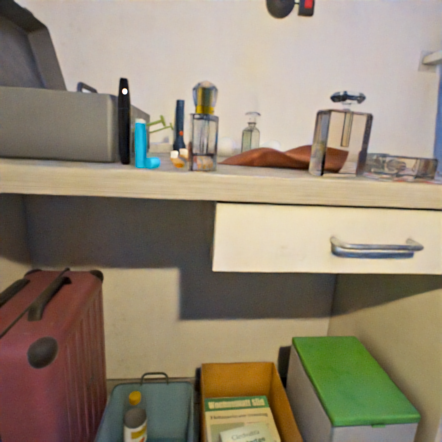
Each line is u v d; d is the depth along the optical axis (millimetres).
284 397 840
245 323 1084
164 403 916
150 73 852
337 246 468
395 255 481
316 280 1067
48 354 560
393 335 751
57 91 439
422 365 656
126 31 821
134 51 835
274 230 452
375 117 943
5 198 813
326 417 643
